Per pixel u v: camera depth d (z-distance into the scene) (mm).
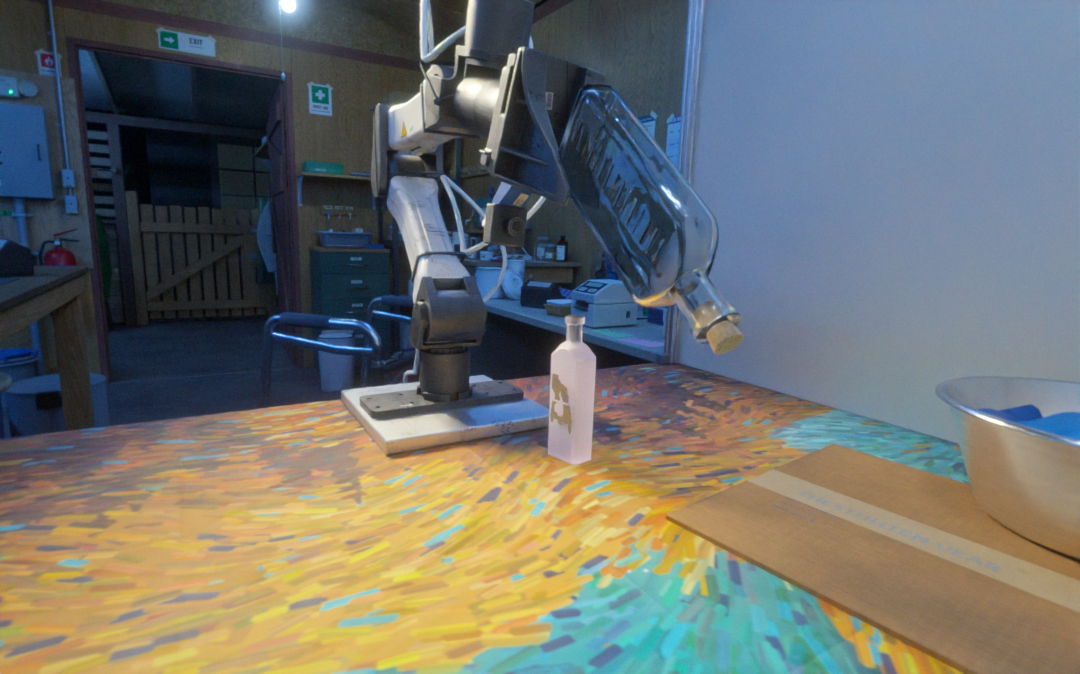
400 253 4478
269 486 509
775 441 669
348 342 3612
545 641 327
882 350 750
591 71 461
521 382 894
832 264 801
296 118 3947
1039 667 315
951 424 686
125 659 303
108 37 3368
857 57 753
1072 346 586
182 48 3556
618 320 1797
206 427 651
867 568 405
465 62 544
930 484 552
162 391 3535
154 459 559
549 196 432
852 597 371
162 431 634
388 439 589
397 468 557
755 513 481
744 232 925
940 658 322
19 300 1202
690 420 736
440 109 565
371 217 4318
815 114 808
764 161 885
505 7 490
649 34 2447
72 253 3356
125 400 3334
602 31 2720
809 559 414
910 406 724
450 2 3289
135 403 3286
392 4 3906
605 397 827
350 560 401
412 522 455
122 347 4714
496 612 351
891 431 719
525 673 303
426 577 384
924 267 700
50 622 329
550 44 3112
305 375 4029
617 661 314
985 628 345
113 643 314
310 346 1513
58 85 3266
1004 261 630
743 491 523
